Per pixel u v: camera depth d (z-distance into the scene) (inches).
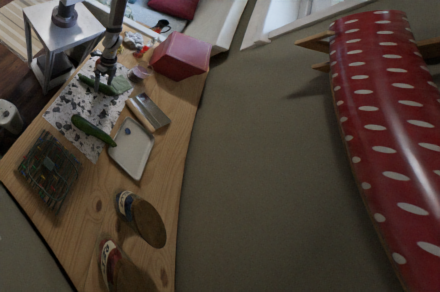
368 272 13.11
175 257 19.65
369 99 13.88
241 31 35.94
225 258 16.86
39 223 18.64
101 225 19.26
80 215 19.36
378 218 11.05
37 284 12.91
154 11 57.86
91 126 22.85
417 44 17.33
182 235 20.02
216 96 27.98
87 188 20.63
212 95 28.76
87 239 18.59
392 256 10.50
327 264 13.87
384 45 16.11
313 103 19.25
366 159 12.19
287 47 25.77
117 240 18.93
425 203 10.74
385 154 12.02
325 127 17.56
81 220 19.18
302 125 18.53
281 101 21.08
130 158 22.91
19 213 18.53
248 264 15.85
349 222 14.19
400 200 10.97
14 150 21.72
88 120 25.02
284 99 21.04
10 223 15.26
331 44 18.05
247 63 28.37
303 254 14.52
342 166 15.67
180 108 28.29
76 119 22.97
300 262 14.45
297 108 19.71
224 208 18.46
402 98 13.53
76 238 18.50
